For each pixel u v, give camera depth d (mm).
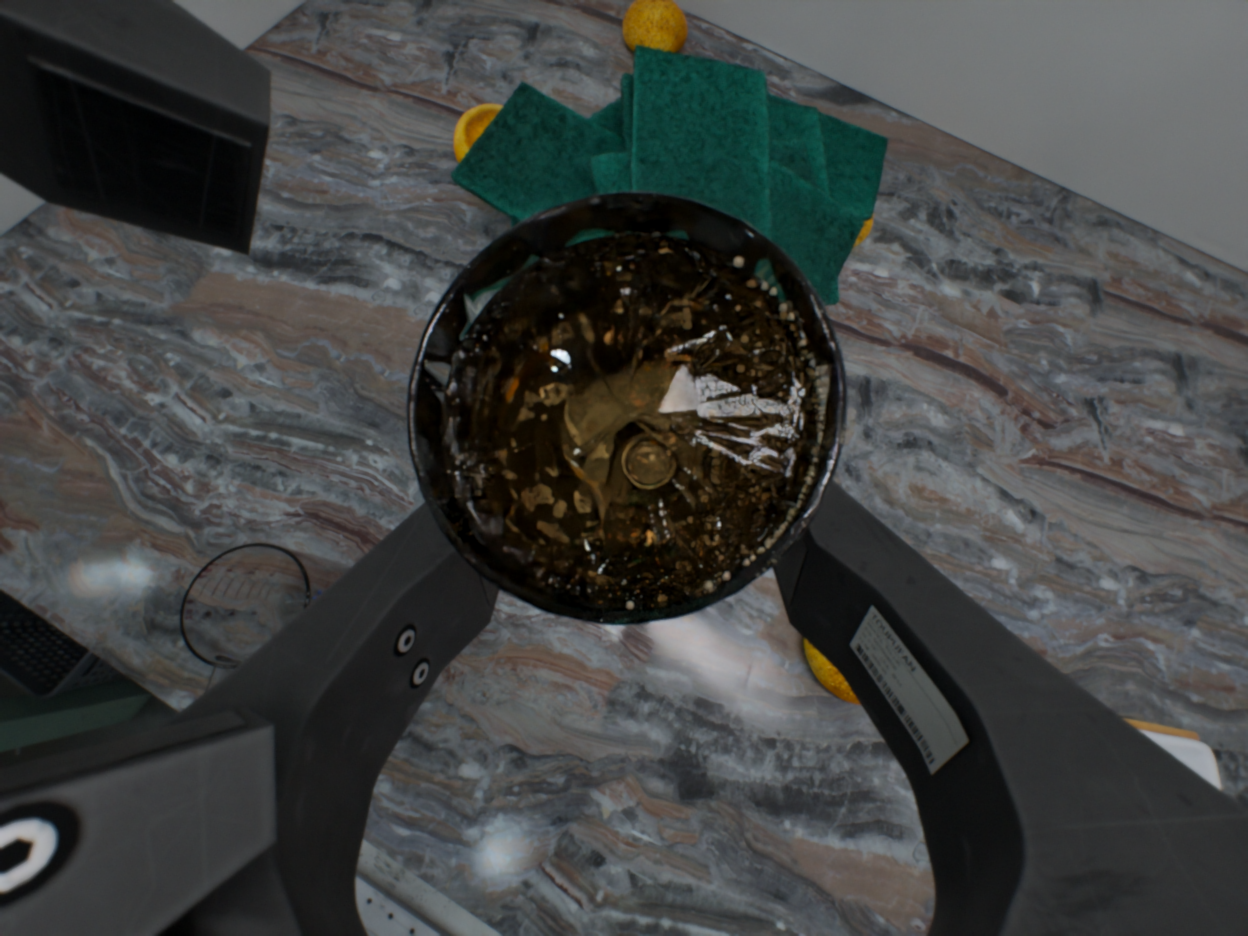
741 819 322
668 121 363
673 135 361
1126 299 480
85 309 397
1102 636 377
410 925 534
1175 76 415
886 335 447
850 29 500
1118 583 391
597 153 387
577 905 301
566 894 303
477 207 457
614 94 515
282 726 61
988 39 454
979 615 73
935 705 69
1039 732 59
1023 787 54
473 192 373
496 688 335
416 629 84
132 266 412
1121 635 378
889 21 479
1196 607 389
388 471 375
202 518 355
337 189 452
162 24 51
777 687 348
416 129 480
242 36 489
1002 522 399
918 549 387
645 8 507
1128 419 438
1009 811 54
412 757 319
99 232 420
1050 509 406
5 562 336
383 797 311
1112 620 381
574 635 349
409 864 302
